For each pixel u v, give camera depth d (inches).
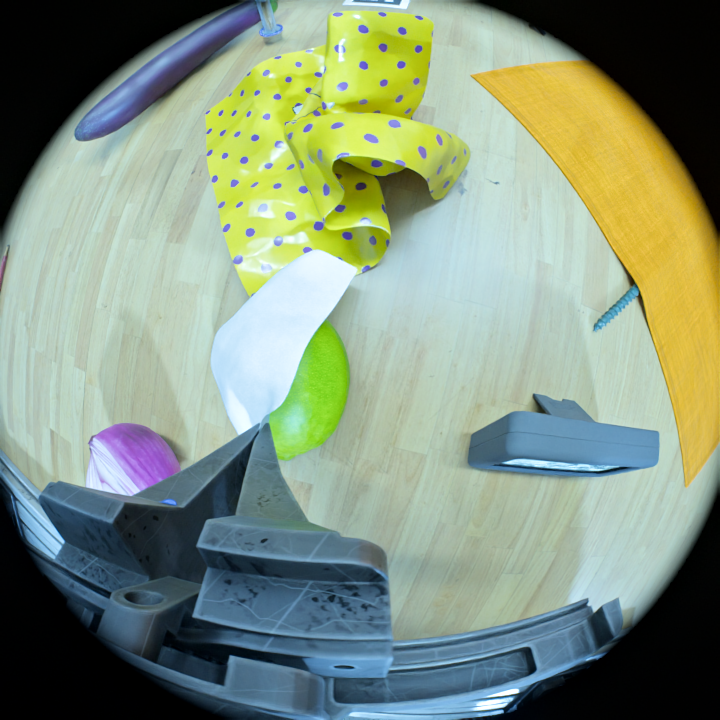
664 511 6.77
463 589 7.28
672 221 6.29
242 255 6.77
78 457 7.98
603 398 6.92
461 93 6.90
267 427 4.66
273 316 5.53
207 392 7.54
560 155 6.73
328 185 5.36
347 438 7.36
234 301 7.44
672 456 6.74
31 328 8.06
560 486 7.06
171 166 7.49
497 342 7.09
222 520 2.02
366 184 6.13
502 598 7.22
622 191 6.60
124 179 7.61
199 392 7.56
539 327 7.01
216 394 7.53
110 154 7.66
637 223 6.61
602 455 4.62
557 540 7.08
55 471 8.14
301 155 5.41
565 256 6.90
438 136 5.00
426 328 7.18
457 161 6.05
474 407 7.16
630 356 6.83
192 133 7.42
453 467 7.22
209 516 3.12
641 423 6.84
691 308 6.52
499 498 7.17
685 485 6.64
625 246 6.63
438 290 7.14
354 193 6.06
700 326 6.49
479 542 7.23
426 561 7.32
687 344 6.57
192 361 7.55
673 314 6.60
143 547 2.00
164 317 7.58
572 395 6.99
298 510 2.83
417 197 7.10
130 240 7.62
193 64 6.75
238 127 6.95
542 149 6.81
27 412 8.20
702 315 6.47
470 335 7.13
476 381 7.14
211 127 7.30
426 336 7.19
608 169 6.56
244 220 6.83
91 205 7.73
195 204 7.45
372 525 7.38
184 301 7.53
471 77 6.84
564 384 7.00
